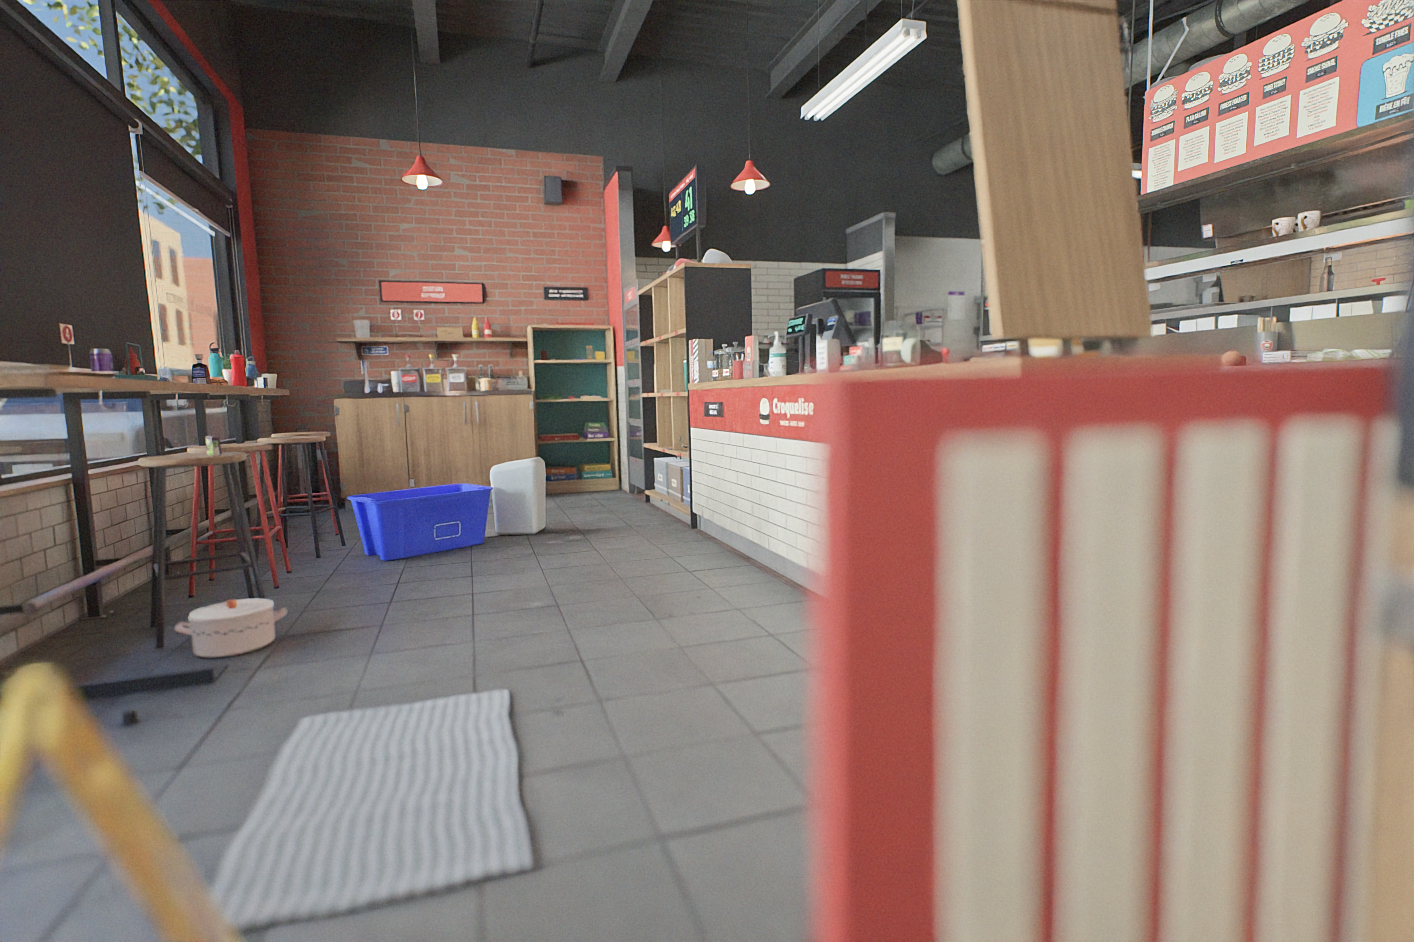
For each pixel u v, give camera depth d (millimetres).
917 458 483
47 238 3012
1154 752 572
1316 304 3747
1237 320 3898
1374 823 617
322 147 5873
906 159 7459
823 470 475
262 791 1594
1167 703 571
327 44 5825
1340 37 3401
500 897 1233
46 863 1373
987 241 1778
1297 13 5768
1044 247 1812
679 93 6697
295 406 5984
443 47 6077
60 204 3130
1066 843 553
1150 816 576
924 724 504
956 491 489
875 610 483
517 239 6386
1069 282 1826
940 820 515
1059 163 1848
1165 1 5500
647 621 2707
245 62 5671
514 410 5990
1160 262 4286
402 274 6135
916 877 513
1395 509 589
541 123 6363
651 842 1370
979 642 506
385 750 1749
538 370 6531
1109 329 1851
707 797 1517
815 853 1326
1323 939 646
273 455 5928
